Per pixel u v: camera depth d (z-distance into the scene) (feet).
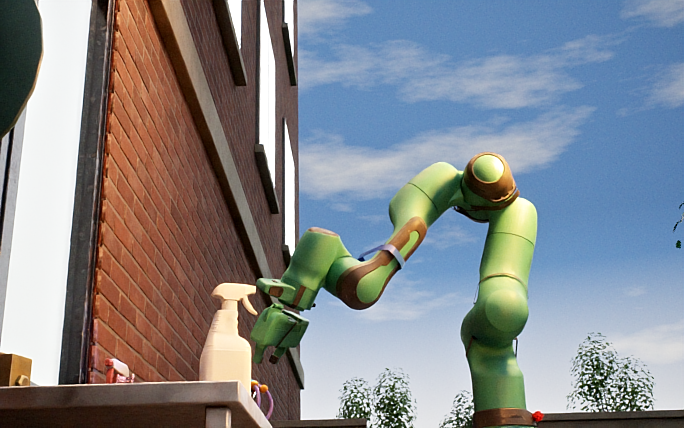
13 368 4.645
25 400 4.381
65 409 4.403
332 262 6.542
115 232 9.282
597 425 23.419
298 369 33.050
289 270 6.458
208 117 14.431
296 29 41.229
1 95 3.384
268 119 25.257
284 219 29.969
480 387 6.163
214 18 16.490
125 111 9.889
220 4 16.445
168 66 12.283
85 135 8.992
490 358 6.354
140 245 10.374
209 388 4.370
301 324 6.657
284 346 6.581
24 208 7.277
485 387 6.133
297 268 6.414
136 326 10.043
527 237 6.525
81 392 4.385
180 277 12.590
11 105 3.367
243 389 4.492
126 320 9.645
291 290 6.375
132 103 10.214
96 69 9.297
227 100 17.847
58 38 8.259
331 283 6.473
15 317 7.013
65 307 8.211
